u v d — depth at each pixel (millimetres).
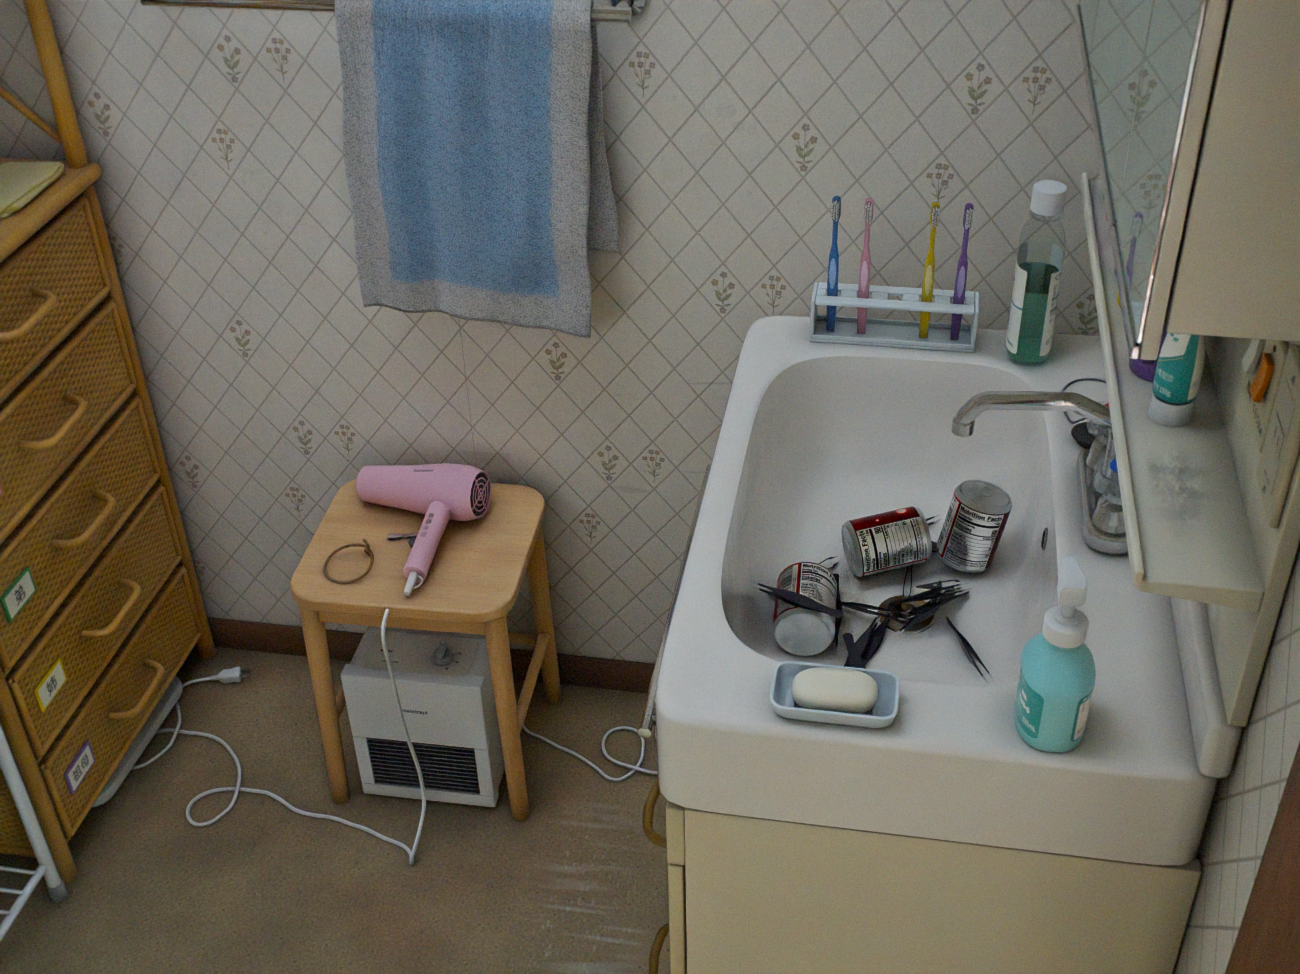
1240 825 1202
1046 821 1303
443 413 2213
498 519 2164
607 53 1845
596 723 2408
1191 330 1009
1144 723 1296
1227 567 1146
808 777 1324
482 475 2144
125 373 2200
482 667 2153
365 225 1964
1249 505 1192
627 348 2089
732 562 1567
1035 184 1701
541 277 1962
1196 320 1004
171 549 2388
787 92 1832
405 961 2042
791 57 1806
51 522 2038
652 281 2020
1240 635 1185
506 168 1881
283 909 2120
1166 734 1284
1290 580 1116
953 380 1816
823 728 1300
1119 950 1389
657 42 1825
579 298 1956
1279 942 1065
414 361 2167
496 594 2024
